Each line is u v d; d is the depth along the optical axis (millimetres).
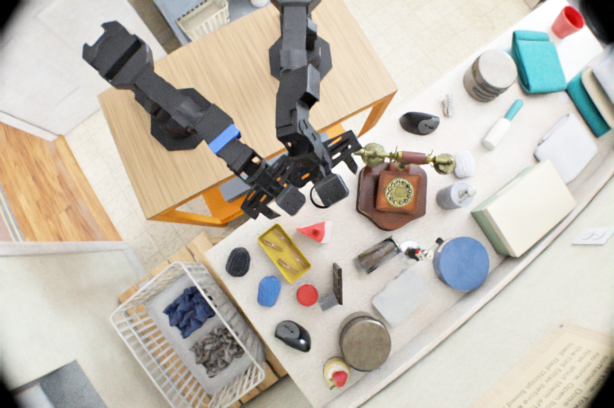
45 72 1413
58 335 975
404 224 870
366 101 960
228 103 963
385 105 1067
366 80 967
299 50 513
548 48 928
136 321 1395
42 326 934
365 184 877
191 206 1852
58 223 1847
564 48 986
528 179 832
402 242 920
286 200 560
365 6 1982
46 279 1084
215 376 1364
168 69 977
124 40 516
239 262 867
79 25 1330
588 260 655
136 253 1825
